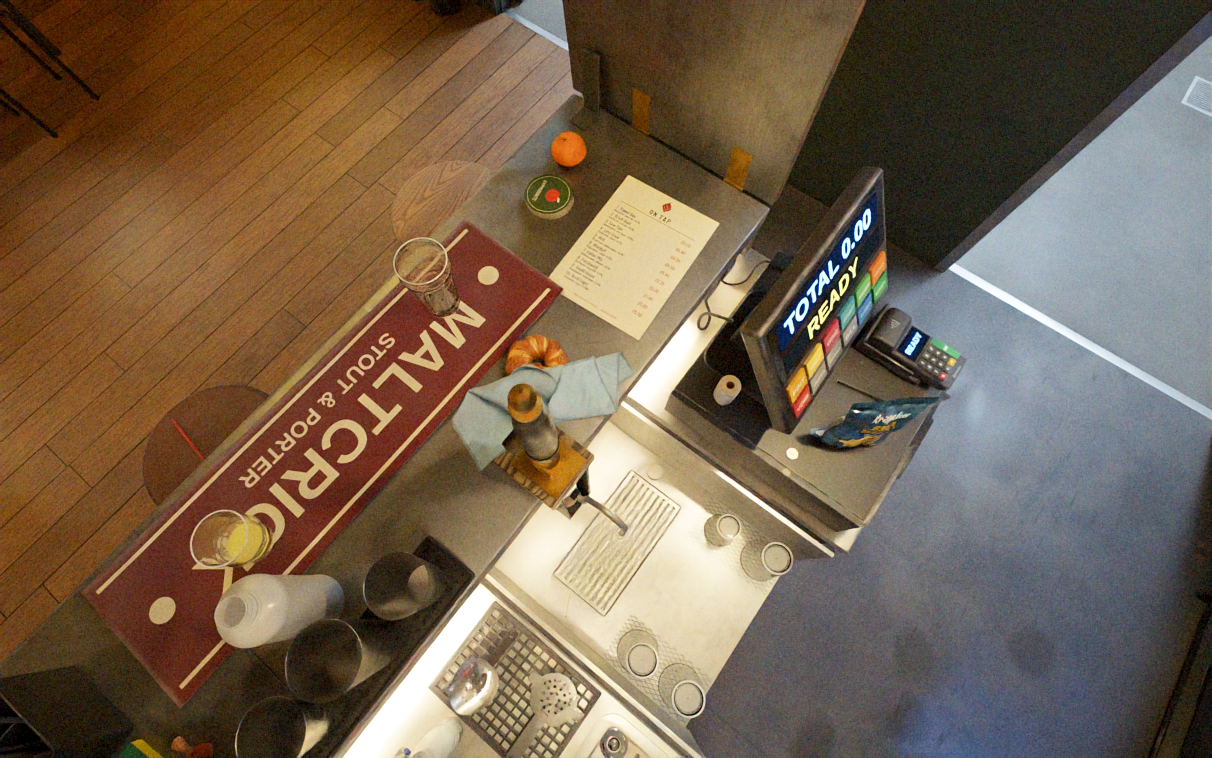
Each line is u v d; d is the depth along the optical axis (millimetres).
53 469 2004
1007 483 1959
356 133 2500
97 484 1985
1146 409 2044
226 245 2310
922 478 1967
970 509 1930
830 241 771
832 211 796
